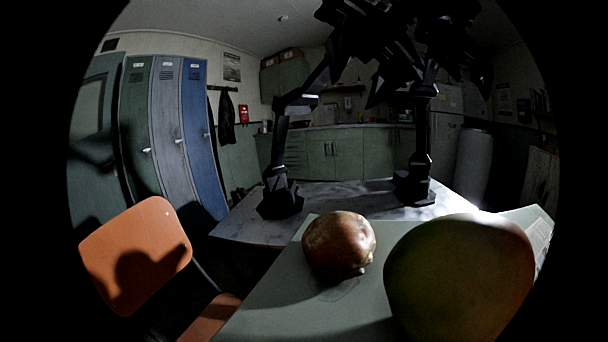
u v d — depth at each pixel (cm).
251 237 41.2
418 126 46.1
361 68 189.5
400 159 162.0
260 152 237.0
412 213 43.0
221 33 108.5
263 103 238.6
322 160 201.3
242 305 10.4
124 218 10.7
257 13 94.2
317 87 29.3
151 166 60.4
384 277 8.7
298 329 8.3
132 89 31.5
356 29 8.0
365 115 212.5
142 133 50.2
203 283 64.6
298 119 255.1
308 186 78.3
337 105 214.5
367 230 16.3
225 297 29.8
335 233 14.8
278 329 8.2
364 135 170.7
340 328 8.1
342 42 8.4
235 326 7.5
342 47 8.6
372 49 12.5
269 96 227.5
